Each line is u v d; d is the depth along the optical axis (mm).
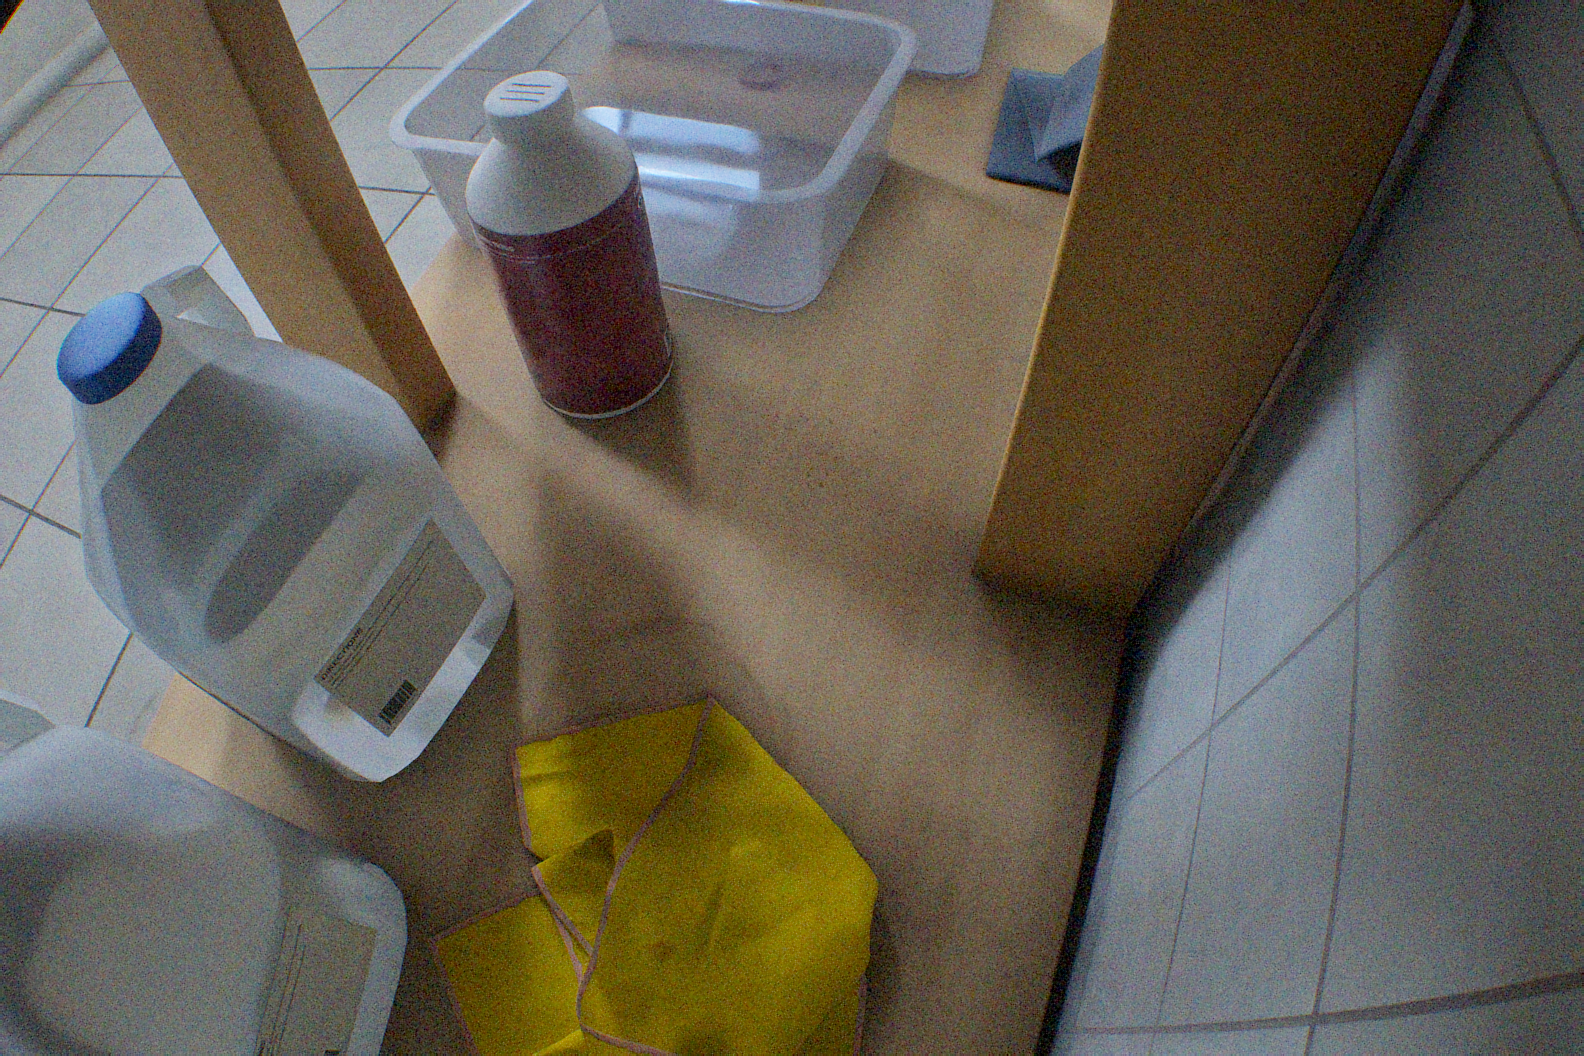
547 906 404
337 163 382
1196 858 279
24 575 837
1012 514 424
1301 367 298
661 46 744
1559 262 133
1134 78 221
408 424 358
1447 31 170
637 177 434
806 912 384
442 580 397
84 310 1051
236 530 293
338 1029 325
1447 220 188
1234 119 220
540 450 529
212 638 296
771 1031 364
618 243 437
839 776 435
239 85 306
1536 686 123
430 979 386
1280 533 285
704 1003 367
